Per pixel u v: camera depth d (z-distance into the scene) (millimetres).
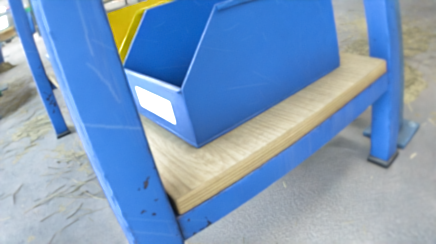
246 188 296
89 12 192
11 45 6741
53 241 524
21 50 4368
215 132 328
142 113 436
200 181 274
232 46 315
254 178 298
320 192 468
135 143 226
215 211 284
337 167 506
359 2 1638
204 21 475
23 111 1341
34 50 859
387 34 373
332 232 388
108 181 223
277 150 305
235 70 322
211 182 274
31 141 980
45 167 800
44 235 545
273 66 346
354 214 400
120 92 213
